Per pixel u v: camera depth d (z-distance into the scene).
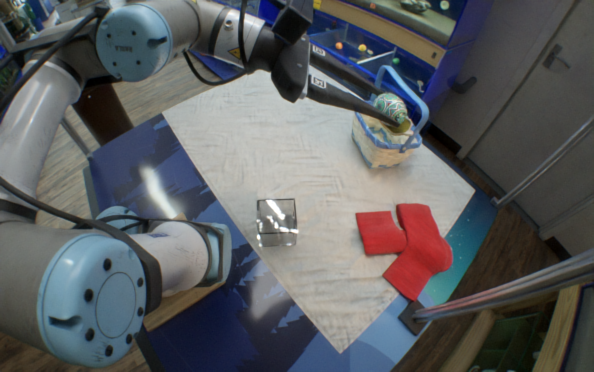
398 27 0.811
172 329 0.410
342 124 0.749
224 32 0.225
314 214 0.571
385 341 0.413
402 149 0.547
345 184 0.622
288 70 0.231
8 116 0.117
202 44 0.234
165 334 0.403
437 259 0.477
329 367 0.387
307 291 0.471
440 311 0.339
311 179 0.626
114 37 0.135
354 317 0.442
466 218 0.575
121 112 1.394
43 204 0.124
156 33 0.141
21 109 0.123
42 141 0.141
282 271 0.493
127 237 0.155
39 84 0.134
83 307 0.079
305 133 0.719
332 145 0.696
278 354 0.400
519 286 0.196
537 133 1.116
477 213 0.585
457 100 1.460
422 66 1.201
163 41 0.156
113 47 0.140
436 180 0.643
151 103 1.907
